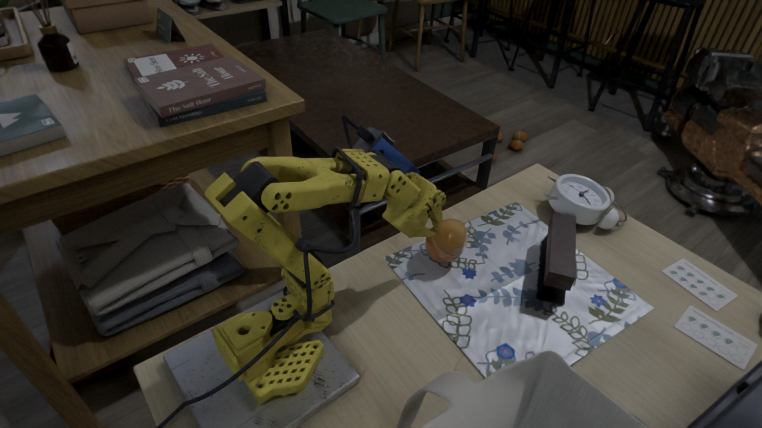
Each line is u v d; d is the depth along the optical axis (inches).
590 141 96.88
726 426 16.30
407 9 135.92
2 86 37.48
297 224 46.32
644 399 20.19
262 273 51.35
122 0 47.45
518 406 11.98
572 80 121.05
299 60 79.62
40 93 36.76
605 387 20.57
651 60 113.08
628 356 21.86
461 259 26.35
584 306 24.08
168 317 46.29
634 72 118.10
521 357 21.54
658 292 25.06
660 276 26.00
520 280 25.27
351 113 65.56
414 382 20.42
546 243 26.54
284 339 19.03
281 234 15.44
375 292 24.31
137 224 47.03
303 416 18.51
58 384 38.58
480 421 11.37
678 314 23.93
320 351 20.10
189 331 57.02
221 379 19.53
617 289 25.08
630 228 29.14
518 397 11.94
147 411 49.06
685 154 94.43
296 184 14.73
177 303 46.74
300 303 19.05
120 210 49.79
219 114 35.15
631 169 89.23
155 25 49.87
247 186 14.58
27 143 30.44
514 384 11.89
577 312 23.75
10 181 27.81
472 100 109.48
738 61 75.88
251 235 14.59
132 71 38.89
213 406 18.61
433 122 64.47
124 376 52.03
